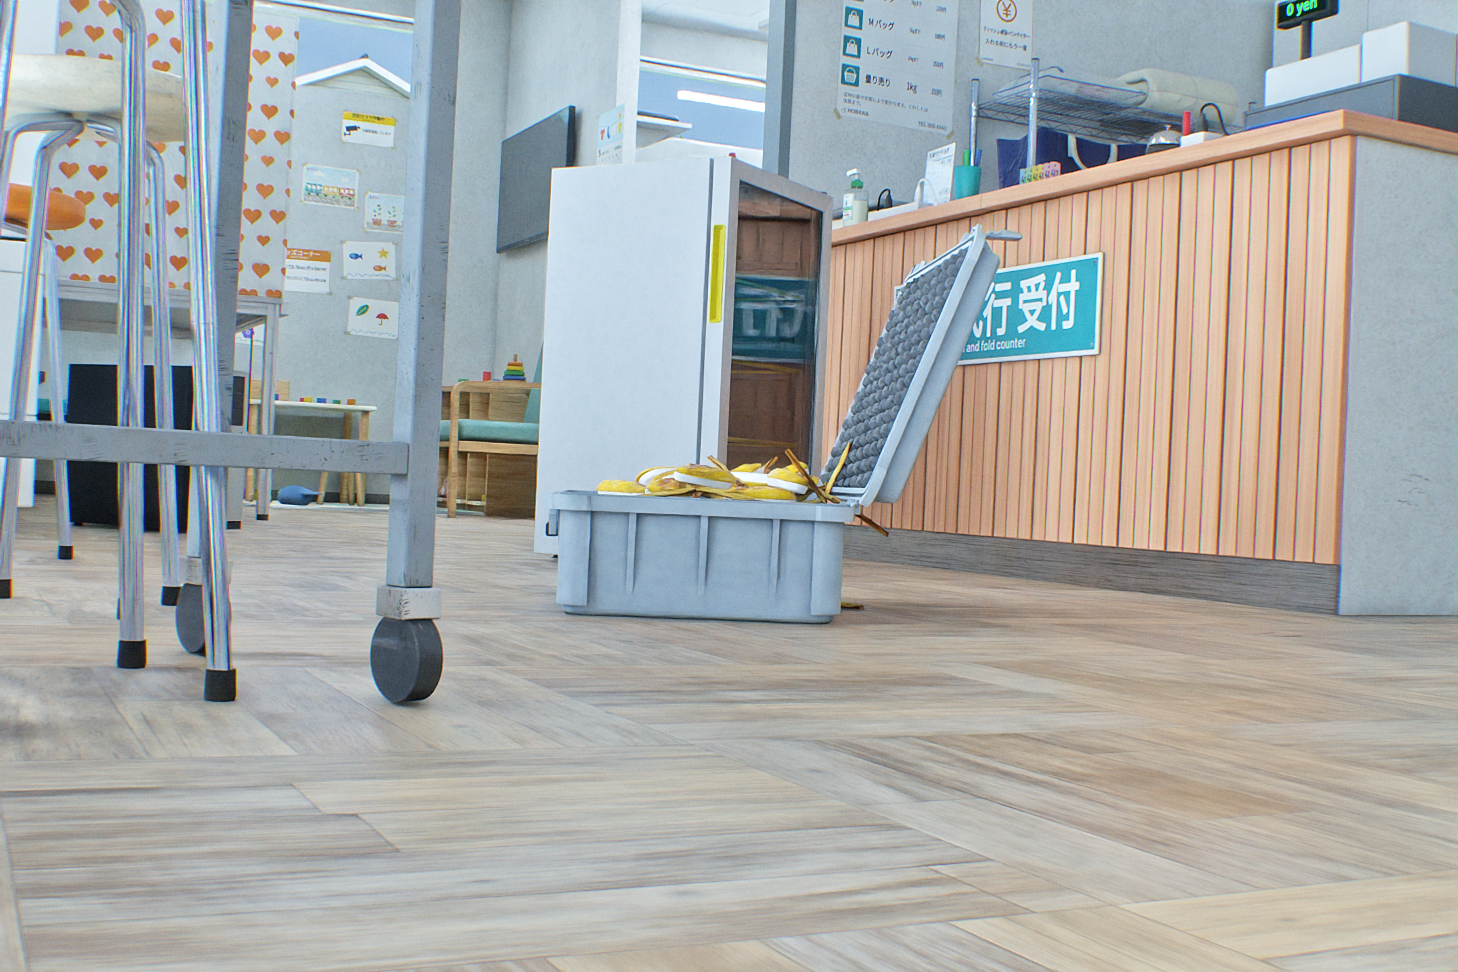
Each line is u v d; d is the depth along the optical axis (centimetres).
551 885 72.7
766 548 219.7
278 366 778.3
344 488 785.0
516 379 739.5
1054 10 531.9
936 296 235.3
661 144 863.2
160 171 198.9
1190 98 516.7
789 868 78.2
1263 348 306.9
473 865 75.7
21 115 185.2
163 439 112.4
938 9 512.1
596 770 102.2
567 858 78.1
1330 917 72.6
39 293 331.0
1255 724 137.4
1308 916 72.6
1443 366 300.1
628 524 218.2
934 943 66.1
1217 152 314.1
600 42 709.9
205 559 123.7
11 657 143.2
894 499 221.8
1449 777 113.1
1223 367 315.8
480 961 60.7
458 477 781.6
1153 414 333.9
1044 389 367.4
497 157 824.0
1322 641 228.6
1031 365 371.7
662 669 159.3
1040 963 63.7
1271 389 304.0
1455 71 308.1
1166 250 331.9
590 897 71.0
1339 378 289.0
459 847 79.3
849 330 447.0
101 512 413.3
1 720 109.3
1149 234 337.0
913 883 76.2
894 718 132.0
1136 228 341.0
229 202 152.6
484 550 389.3
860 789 99.8
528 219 767.1
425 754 105.0
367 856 76.4
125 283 137.1
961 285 220.5
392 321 802.0
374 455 124.2
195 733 108.4
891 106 505.1
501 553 378.5
